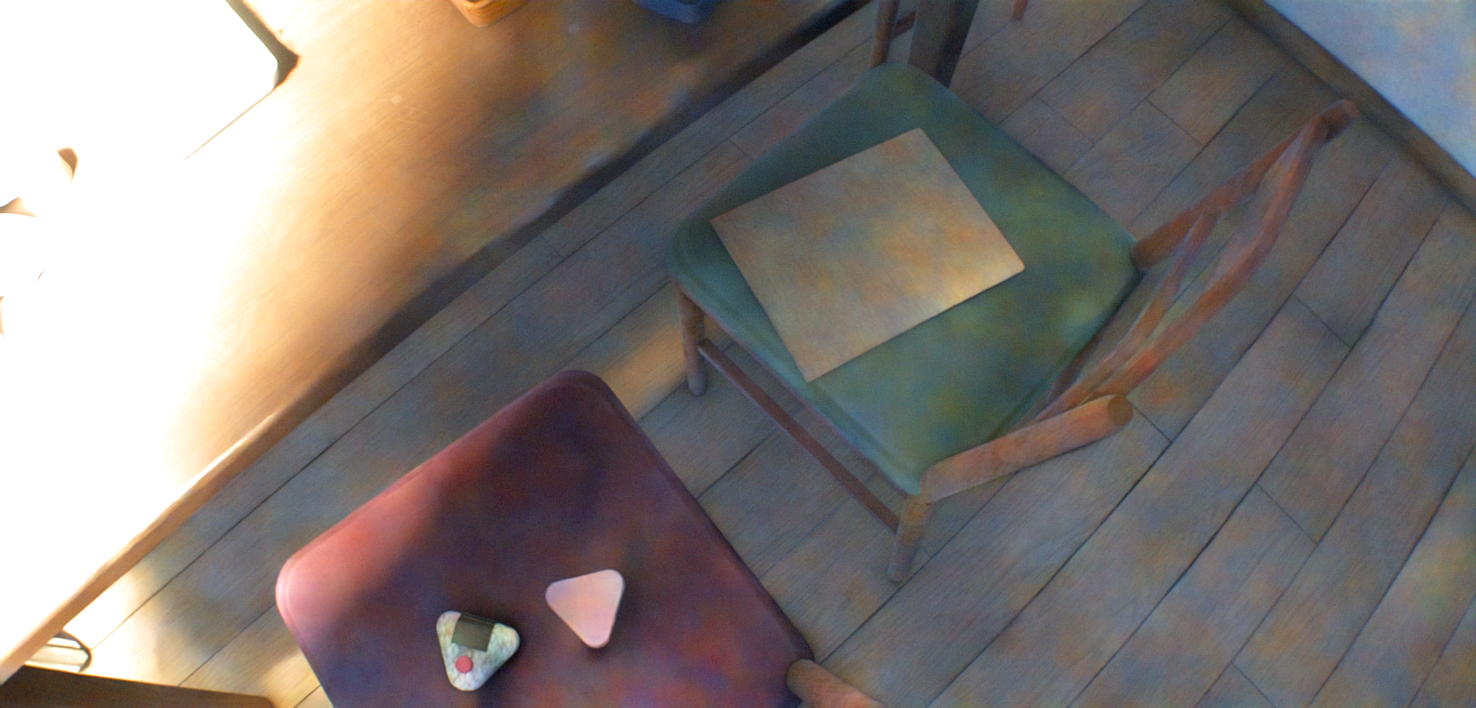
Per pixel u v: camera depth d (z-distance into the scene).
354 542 0.850
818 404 0.917
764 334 0.935
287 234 0.666
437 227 0.664
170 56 0.744
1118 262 0.958
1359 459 1.339
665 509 0.862
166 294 0.649
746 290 0.949
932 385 0.900
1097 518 1.317
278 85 0.726
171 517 0.590
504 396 1.410
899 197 0.978
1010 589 1.280
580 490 0.864
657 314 1.459
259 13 0.763
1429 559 1.267
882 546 1.310
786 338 0.921
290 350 0.628
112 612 1.272
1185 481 1.335
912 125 1.023
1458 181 1.516
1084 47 1.674
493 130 0.698
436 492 0.868
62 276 0.658
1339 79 1.615
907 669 1.240
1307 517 1.304
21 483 0.588
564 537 0.846
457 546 0.843
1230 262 0.634
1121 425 0.529
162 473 0.592
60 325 0.640
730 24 0.736
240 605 1.280
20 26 0.782
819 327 0.923
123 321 0.640
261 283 0.650
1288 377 1.399
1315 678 1.205
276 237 0.665
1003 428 0.899
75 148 0.711
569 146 0.690
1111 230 0.974
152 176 0.694
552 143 0.692
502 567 0.834
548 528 0.849
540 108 0.705
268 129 0.708
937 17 1.098
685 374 1.419
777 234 0.963
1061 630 1.254
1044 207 0.979
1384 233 1.509
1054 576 1.286
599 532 0.848
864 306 0.929
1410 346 1.417
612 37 0.733
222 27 0.755
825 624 1.268
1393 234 1.508
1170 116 1.609
